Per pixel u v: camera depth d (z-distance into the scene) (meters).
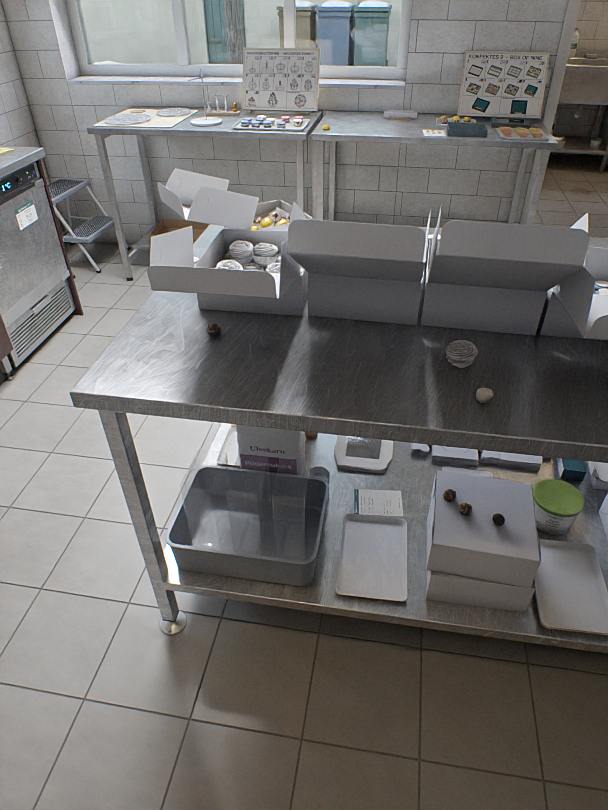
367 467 1.838
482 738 1.420
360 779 1.350
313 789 1.334
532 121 3.010
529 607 1.448
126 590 1.771
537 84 2.942
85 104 3.458
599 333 0.953
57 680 1.544
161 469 2.199
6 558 1.868
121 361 1.177
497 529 1.378
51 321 2.946
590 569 1.528
